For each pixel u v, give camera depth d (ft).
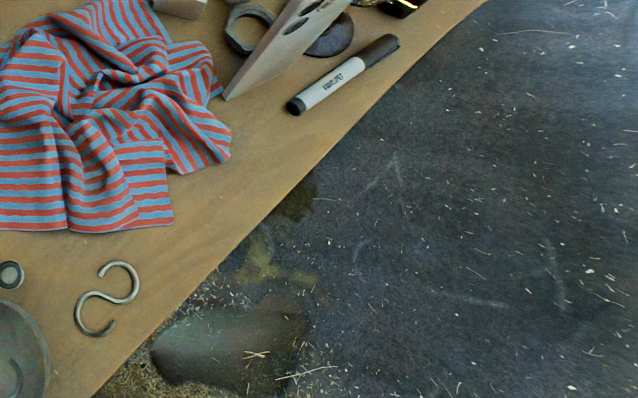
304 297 4.019
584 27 4.827
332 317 3.966
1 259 1.392
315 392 3.784
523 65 4.718
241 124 1.529
